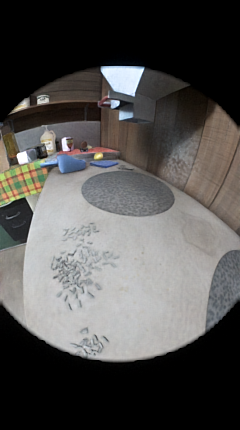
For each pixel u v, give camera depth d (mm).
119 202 300
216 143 211
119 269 156
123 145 740
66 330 74
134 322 93
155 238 209
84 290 125
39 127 716
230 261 145
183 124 287
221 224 252
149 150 521
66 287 122
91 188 363
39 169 587
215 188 273
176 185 438
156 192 368
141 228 230
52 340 57
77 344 61
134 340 72
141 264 164
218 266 143
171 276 145
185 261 165
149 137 482
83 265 156
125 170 575
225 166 214
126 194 340
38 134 760
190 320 83
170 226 239
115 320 95
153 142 472
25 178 563
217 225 247
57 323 79
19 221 750
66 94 600
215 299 95
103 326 87
